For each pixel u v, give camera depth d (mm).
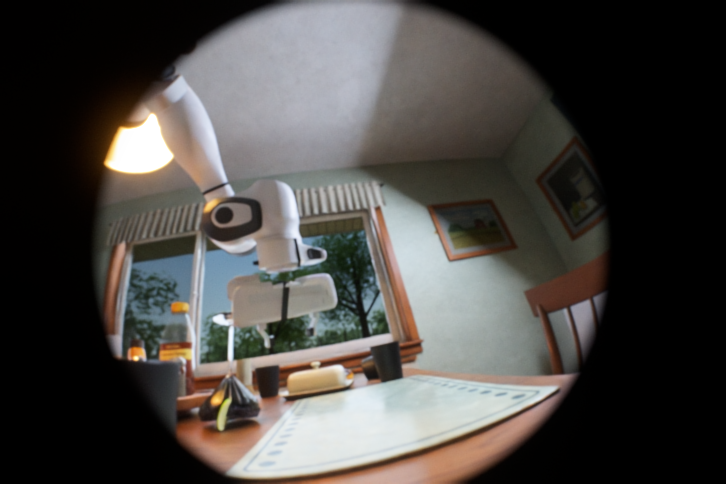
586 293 465
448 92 1582
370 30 1144
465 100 1660
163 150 756
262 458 167
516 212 1996
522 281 1686
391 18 1090
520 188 2143
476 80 1508
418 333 1466
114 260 1563
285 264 420
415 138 1946
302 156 1907
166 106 383
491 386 254
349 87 1449
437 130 1900
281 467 146
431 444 147
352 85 1440
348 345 1551
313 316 448
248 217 395
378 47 1241
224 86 1268
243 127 1555
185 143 408
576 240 1641
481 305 1586
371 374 671
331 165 2059
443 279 1662
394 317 1652
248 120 1516
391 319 1645
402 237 1805
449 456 129
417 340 1429
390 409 270
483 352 1439
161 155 762
